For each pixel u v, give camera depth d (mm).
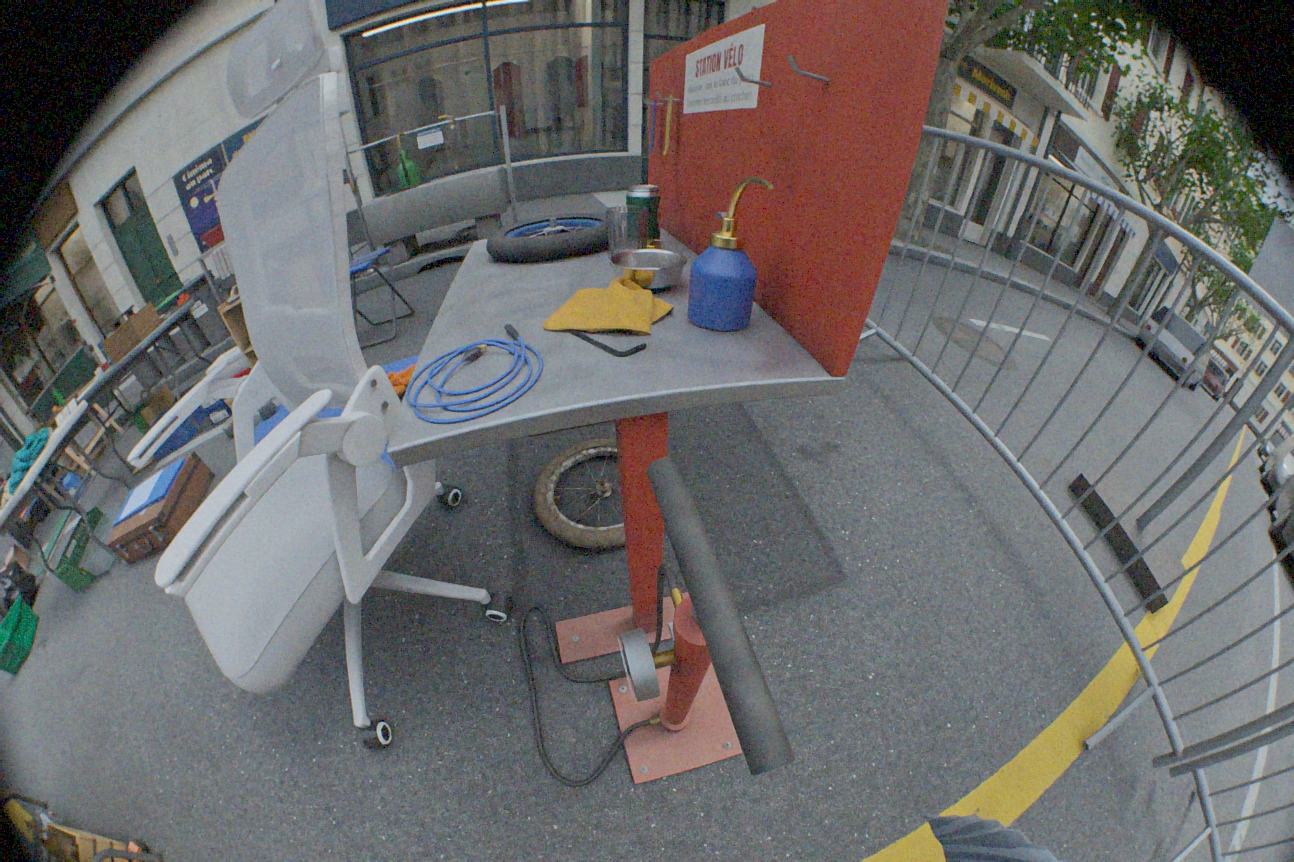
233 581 393
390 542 560
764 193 374
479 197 2148
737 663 244
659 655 387
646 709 759
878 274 285
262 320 464
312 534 467
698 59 348
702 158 475
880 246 261
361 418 406
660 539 571
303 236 353
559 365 375
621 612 883
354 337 388
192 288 1454
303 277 401
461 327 440
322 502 491
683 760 702
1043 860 97
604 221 646
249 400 537
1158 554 930
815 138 257
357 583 504
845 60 169
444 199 2057
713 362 384
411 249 2402
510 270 576
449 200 2079
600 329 409
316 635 472
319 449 359
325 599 476
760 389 374
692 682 427
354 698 631
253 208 312
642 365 376
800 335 414
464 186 2034
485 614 845
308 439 337
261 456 286
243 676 354
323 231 327
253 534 443
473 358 380
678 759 703
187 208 1584
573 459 1117
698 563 287
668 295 490
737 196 304
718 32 275
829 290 339
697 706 766
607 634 851
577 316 440
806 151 277
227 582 390
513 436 339
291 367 554
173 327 1068
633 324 409
